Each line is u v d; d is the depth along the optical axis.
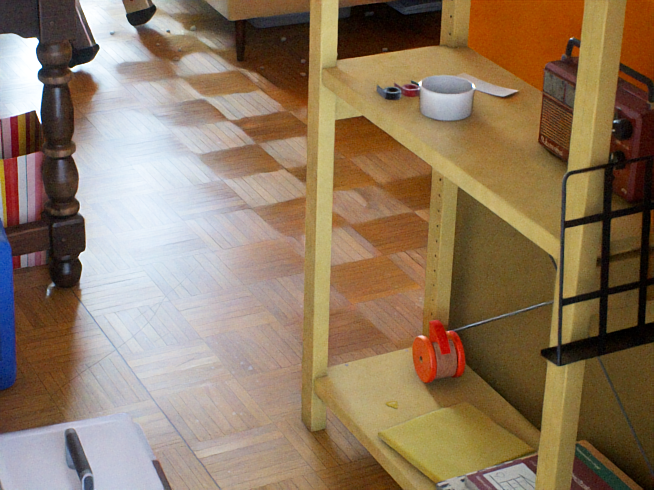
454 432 2.864
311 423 3.088
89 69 4.817
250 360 3.331
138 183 4.098
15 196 3.568
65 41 3.337
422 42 5.113
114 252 3.751
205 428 3.099
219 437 3.072
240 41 4.878
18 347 3.352
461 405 2.947
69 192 3.479
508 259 2.977
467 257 3.107
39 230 3.499
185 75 4.794
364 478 2.964
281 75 4.816
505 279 2.995
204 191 4.066
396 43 5.098
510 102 2.641
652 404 2.642
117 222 3.893
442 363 2.998
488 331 3.073
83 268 3.675
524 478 2.631
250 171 4.183
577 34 2.699
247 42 5.069
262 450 3.037
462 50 2.860
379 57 2.816
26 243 3.497
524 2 2.825
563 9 2.722
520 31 2.854
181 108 4.560
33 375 3.255
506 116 2.586
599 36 2.013
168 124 4.452
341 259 3.750
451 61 2.808
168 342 3.387
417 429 2.871
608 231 2.123
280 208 3.988
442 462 2.779
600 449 2.791
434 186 3.024
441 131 2.523
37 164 3.548
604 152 2.090
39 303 3.523
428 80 2.607
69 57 3.354
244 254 3.760
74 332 3.414
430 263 3.095
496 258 3.014
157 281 3.629
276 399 3.199
